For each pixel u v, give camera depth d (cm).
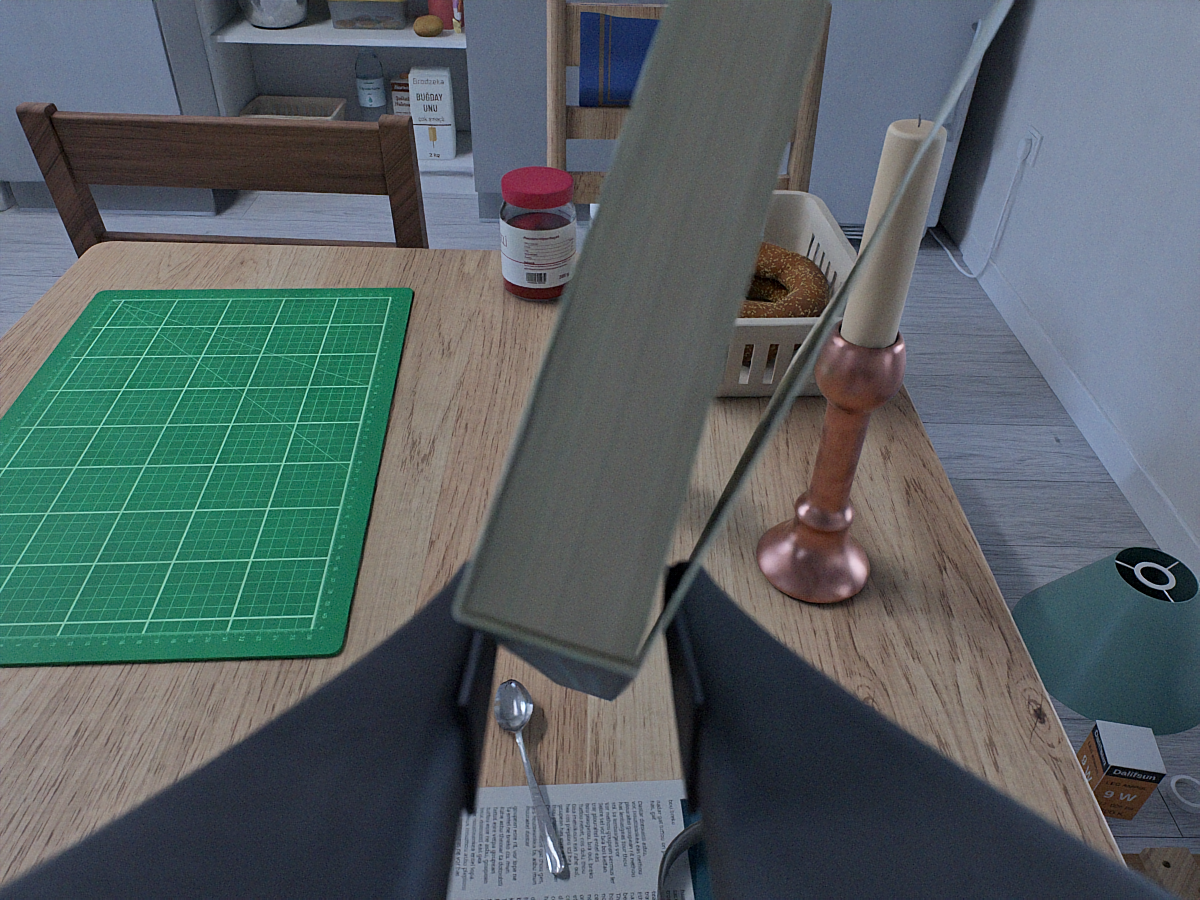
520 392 75.5
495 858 44.2
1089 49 201.1
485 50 239.5
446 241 265.8
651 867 44.1
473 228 273.1
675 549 61.4
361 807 6.9
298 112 306.4
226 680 52.1
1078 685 141.3
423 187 292.0
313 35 264.5
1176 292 169.5
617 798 46.9
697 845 45.0
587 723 50.4
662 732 50.1
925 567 60.6
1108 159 192.9
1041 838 6.6
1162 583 150.3
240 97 286.9
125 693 51.2
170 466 66.4
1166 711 137.8
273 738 7.7
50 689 51.3
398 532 62.0
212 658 53.0
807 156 142.8
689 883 43.5
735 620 9.8
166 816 6.8
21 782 46.7
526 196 80.8
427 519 63.1
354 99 303.7
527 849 44.6
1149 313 177.6
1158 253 175.2
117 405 72.2
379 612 56.4
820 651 54.8
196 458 67.2
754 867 6.5
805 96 138.3
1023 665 54.3
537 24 235.5
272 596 56.8
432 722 8.1
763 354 72.5
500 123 251.5
